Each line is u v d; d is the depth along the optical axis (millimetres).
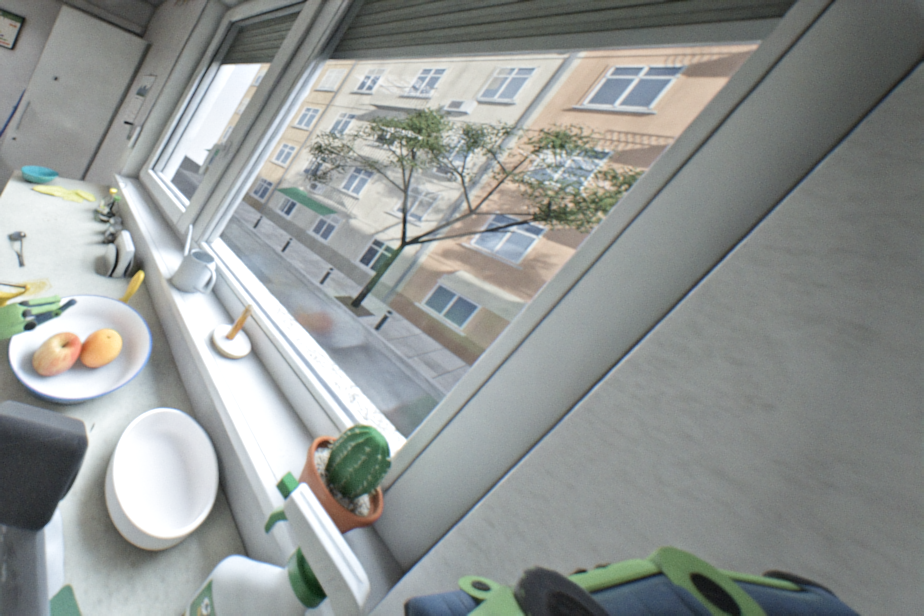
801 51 267
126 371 553
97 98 2130
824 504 164
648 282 286
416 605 100
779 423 180
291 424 481
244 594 279
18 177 1359
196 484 437
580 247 329
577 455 229
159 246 932
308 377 513
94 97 2119
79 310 654
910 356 161
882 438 160
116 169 1660
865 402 165
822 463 168
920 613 143
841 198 188
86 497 393
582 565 212
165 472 442
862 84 242
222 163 943
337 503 336
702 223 275
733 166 273
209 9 1401
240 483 434
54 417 79
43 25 2300
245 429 448
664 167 304
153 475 434
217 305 729
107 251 941
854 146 191
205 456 460
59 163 2206
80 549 348
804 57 265
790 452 175
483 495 318
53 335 551
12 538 61
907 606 145
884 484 156
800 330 184
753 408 187
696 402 201
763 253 201
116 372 561
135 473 429
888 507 154
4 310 491
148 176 1438
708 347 204
